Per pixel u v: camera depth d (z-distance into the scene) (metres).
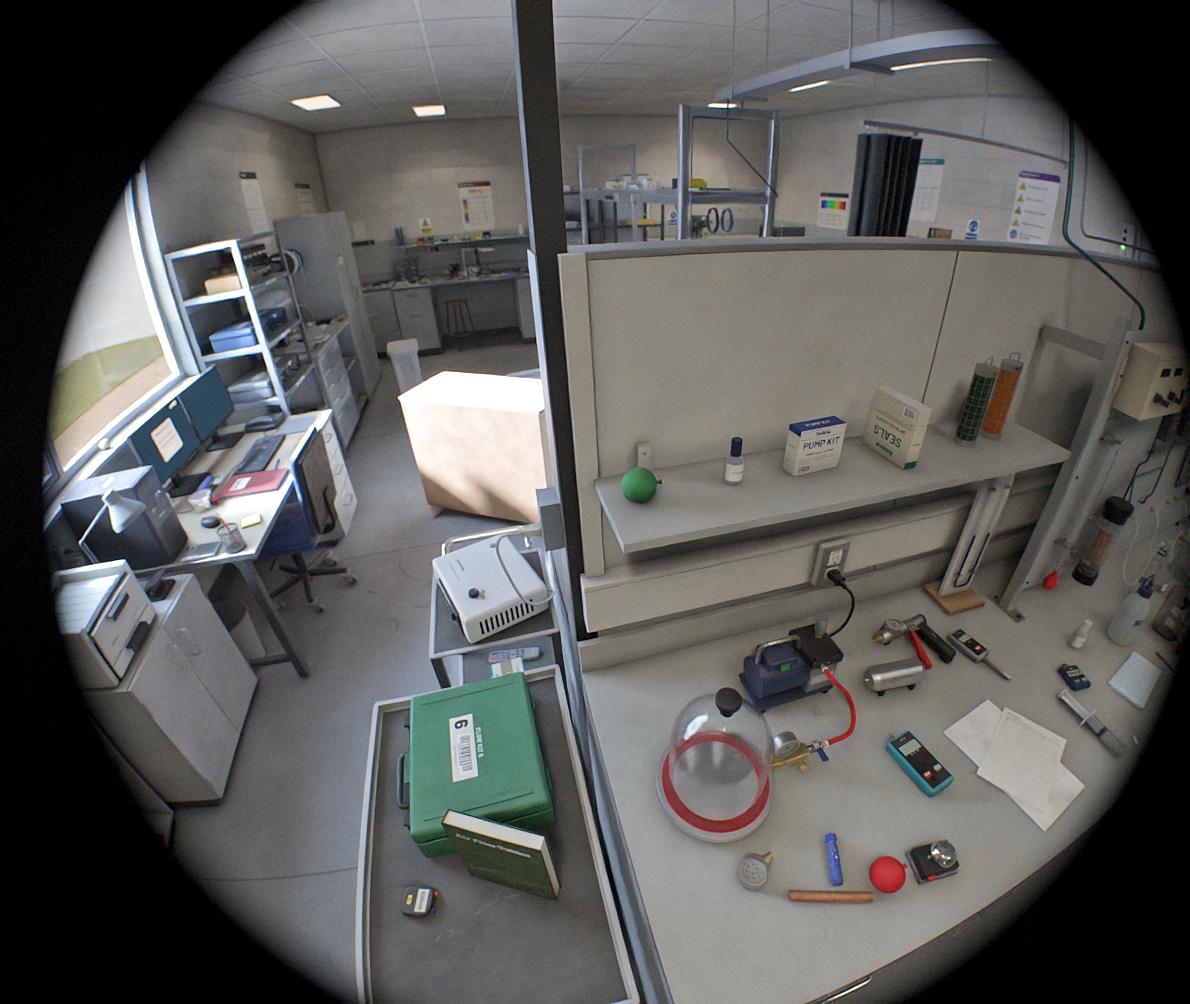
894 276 0.903
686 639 1.223
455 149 6.008
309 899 1.437
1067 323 1.088
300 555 2.614
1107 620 1.223
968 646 1.171
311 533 2.356
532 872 0.794
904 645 1.216
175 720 1.512
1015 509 1.310
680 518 0.810
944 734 1.001
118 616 1.359
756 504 0.839
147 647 1.477
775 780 0.947
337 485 3.079
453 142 5.961
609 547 1.043
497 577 1.366
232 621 2.297
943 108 4.153
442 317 7.008
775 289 0.856
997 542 1.410
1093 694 1.034
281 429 2.851
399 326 6.403
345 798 1.758
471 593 1.295
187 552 1.826
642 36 2.866
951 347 1.025
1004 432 1.055
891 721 1.040
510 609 1.295
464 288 6.865
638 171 6.723
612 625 1.093
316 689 2.182
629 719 1.076
